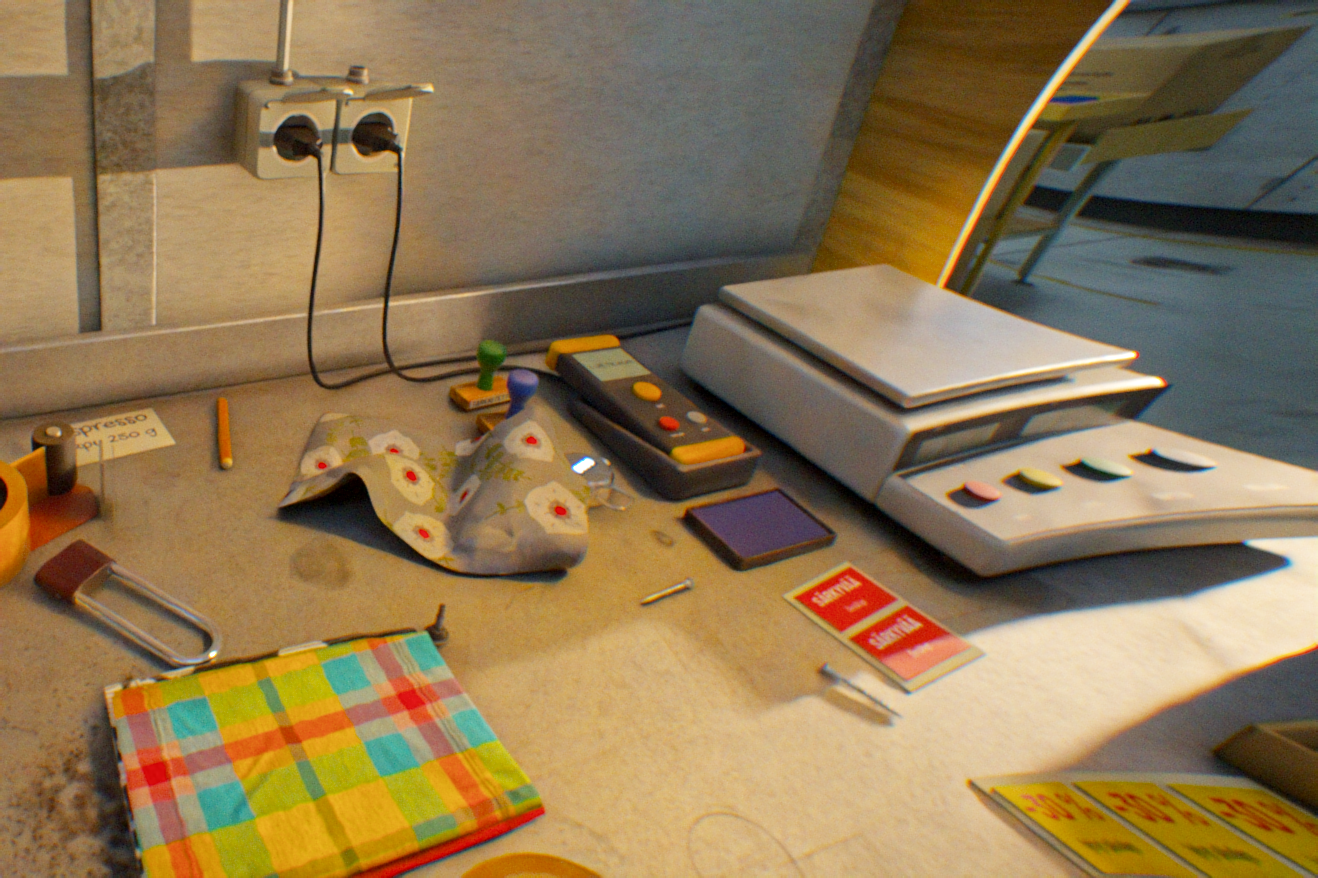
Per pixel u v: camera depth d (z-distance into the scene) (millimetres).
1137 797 528
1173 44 3012
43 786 474
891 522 726
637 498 738
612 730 529
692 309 1054
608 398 809
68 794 471
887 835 479
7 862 434
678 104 937
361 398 849
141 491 703
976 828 492
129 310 802
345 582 628
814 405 765
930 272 1004
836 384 748
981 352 777
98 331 787
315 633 585
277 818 449
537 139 888
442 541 668
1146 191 4263
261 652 568
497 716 535
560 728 529
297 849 433
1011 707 566
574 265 989
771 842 467
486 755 489
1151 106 3043
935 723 546
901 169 1021
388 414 827
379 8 761
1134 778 539
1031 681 587
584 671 570
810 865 459
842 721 541
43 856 438
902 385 711
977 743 538
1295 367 3013
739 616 621
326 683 527
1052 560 667
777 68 967
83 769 485
